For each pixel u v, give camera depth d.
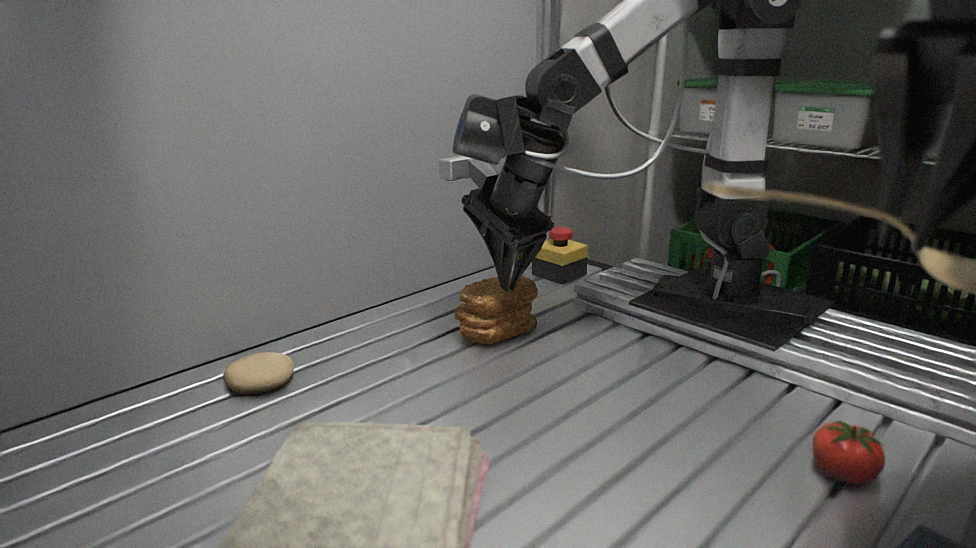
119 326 0.711
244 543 0.478
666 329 0.851
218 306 0.788
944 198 0.400
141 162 0.687
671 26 0.707
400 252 0.974
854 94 1.366
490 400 0.712
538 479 0.590
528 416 0.682
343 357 0.808
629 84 1.658
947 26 0.370
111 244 0.686
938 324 1.389
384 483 0.543
